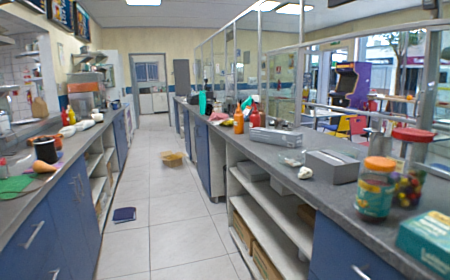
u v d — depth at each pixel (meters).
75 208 1.381
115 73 5.377
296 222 1.132
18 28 4.805
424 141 0.605
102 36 5.948
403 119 2.134
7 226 0.683
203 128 2.509
